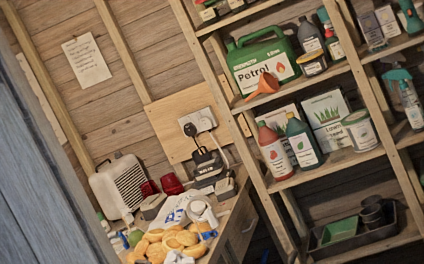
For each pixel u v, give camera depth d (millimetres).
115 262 1593
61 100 3442
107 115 3430
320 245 3122
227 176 3083
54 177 1499
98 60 3346
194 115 3245
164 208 3088
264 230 3442
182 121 3264
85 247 1526
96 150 3493
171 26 3247
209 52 3251
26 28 3384
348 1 3067
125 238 2891
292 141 3017
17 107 1467
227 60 3046
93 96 3416
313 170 3013
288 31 3152
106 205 3261
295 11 3122
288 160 3054
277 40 2982
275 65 2983
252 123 3255
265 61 2985
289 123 3007
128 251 2855
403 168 2889
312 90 3206
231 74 3061
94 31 3324
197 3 2906
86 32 3333
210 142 3305
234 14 2897
